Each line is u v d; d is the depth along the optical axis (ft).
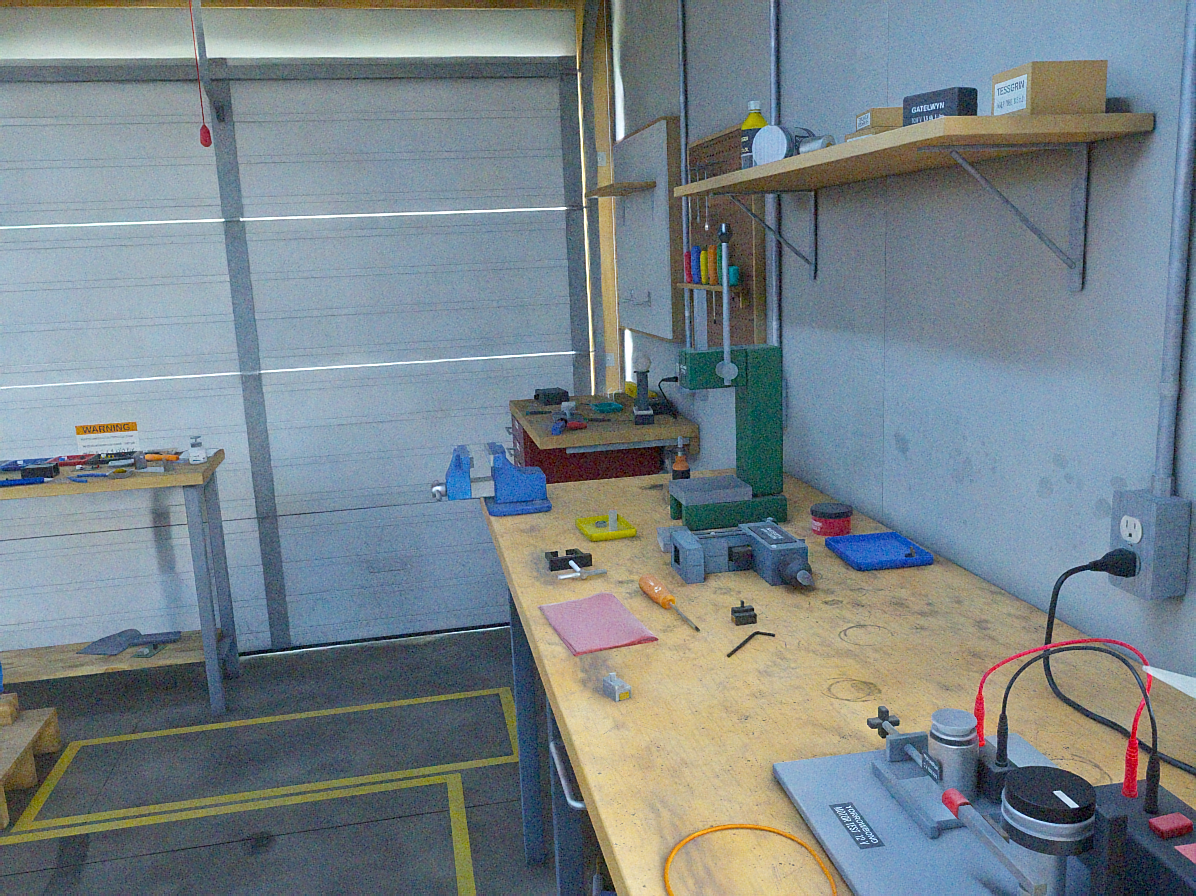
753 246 7.651
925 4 5.155
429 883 7.724
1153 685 3.774
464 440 12.412
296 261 11.626
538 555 5.742
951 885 2.577
